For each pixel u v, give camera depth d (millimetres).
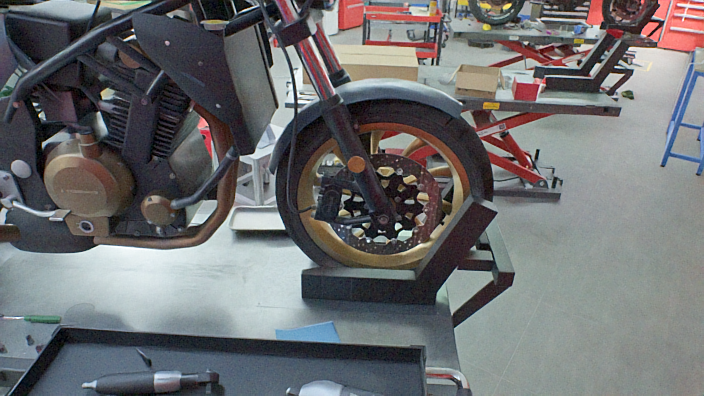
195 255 1604
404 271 1417
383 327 1354
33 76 1098
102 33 1039
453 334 1339
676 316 2541
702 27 7525
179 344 1027
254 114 1206
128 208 1296
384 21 6394
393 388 963
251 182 3643
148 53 1011
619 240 3135
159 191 1255
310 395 873
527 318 2501
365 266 1442
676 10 7620
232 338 1011
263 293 1457
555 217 3353
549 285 2731
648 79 6390
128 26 1039
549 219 3328
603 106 3149
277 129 3300
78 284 1462
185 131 1298
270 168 1311
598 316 2527
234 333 1317
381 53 3502
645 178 3906
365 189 1224
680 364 2262
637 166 4093
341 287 1409
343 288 1410
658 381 2174
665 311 2572
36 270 1510
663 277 2819
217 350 1031
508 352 2302
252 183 3631
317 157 1274
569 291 2692
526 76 3663
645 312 2561
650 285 2754
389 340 1313
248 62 1213
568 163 4097
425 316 1396
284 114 4856
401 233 1751
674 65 7089
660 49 7964
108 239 1380
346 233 1365
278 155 1273
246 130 1121
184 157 1309
